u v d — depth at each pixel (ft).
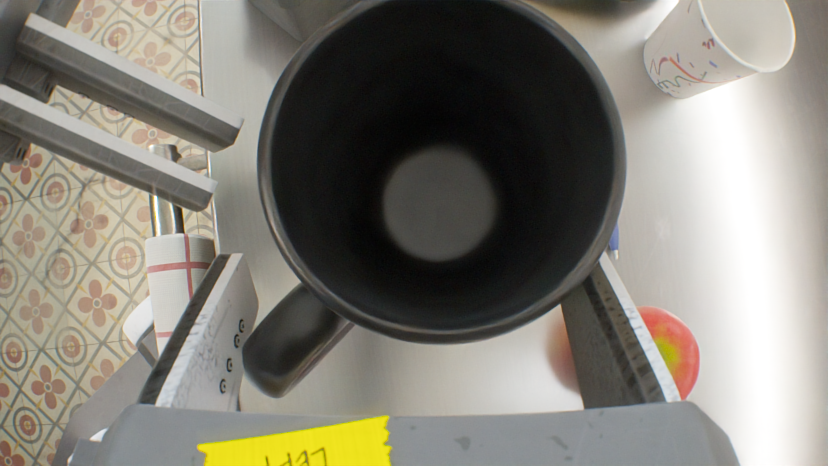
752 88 1.141
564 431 0.229
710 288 1.085
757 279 1.099
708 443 0.217
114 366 3.718
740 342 1.083
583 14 1.110
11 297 3.665
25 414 3.593
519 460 0.219
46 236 3.741
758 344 1.087
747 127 1.129
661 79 1.078
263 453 0.223
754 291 1.096
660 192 1.091
